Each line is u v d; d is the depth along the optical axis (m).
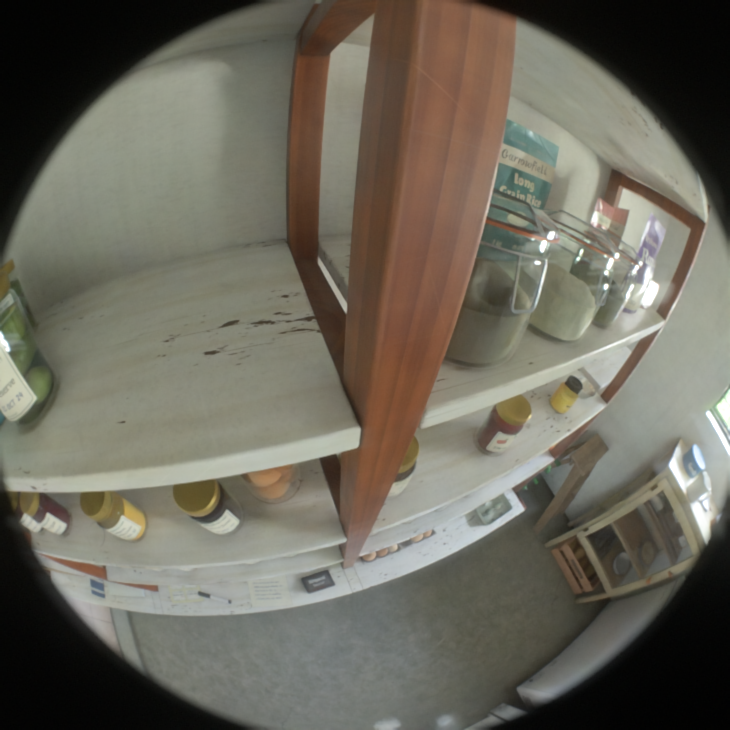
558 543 1.536
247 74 0.171
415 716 0.616
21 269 0.152
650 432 1.038
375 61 0.053
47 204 0.134
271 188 0.303
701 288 0.595
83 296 0.236
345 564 0.699
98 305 0.219
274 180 0.297
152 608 0.514
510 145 0.253
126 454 0.114
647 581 0.580
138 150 0.180
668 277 0.799
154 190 0.231
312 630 1.114
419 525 0.678
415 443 0.374
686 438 0.765
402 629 1.157
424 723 0.556
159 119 0.165
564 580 1.290
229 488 0.405
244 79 0.176
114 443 0.116
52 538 0.196
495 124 0.058
